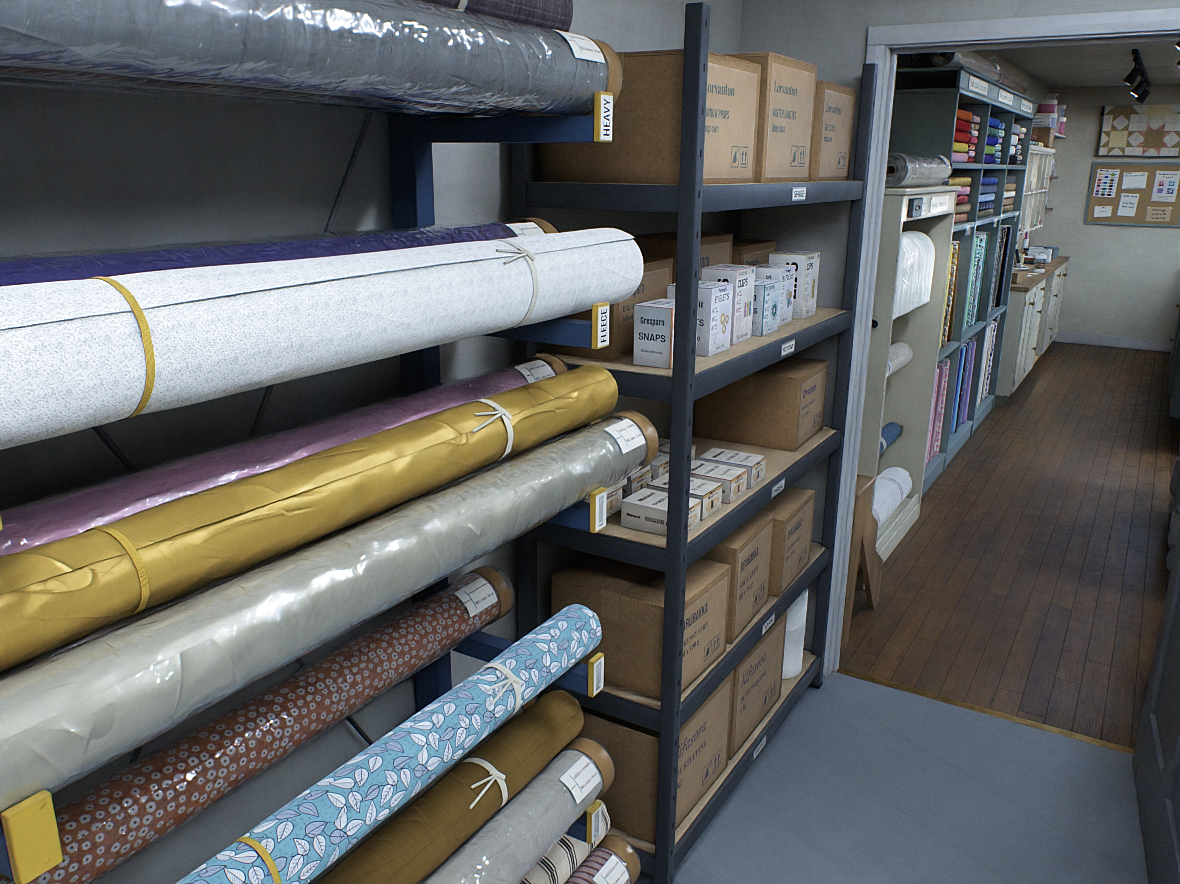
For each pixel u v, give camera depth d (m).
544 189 1.967
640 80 1.855
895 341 4.642
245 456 1.262
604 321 1.573
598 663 1.754
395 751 1.363
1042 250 8.558
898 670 3.352
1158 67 7.399
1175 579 2.572
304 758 1.772
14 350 0.791
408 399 1.544
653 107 1.854
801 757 2.851
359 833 1.275
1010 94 5.448
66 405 0.838
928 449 5.251
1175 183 8.961
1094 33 2.445
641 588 2.216
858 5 2.730
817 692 3.205
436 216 1.851
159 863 1.523
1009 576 4.137
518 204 2.006
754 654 2.662
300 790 1.776
